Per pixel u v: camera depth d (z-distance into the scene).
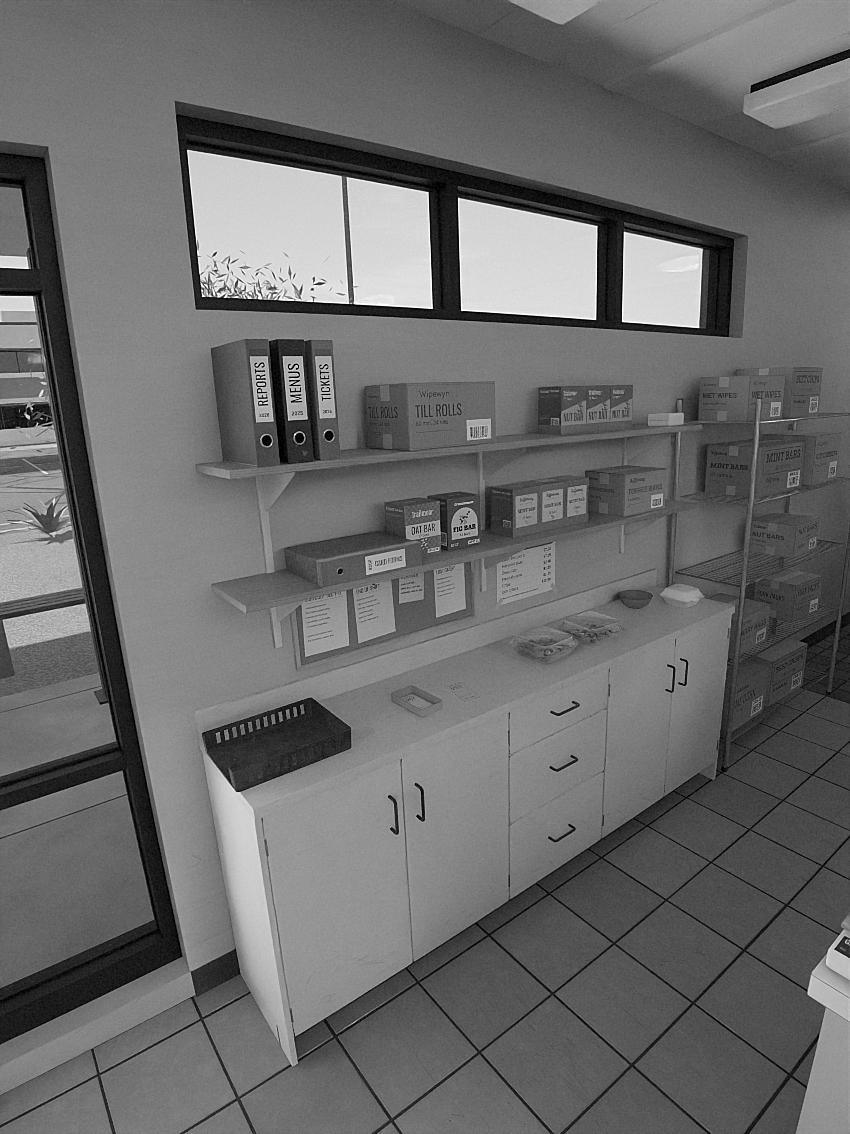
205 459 1.726
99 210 1.460
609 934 2.195
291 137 1.766
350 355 1.929
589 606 2.845
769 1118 1.570
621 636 2.520
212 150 1.707
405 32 1.830
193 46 1.505
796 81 2.191
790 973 1.992
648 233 2.844
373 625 2.156
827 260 3.675
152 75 1.466
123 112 1.446
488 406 1.966
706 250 3.300
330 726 1.874
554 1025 1.871
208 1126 1.611
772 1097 1.623
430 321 2.079
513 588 2.546
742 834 2.664
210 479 1.744
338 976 1.812
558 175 2.292
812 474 3.240
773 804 2.844
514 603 2.570
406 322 2.025
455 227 2.156
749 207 3.077
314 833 1.665
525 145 2.176
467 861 2.058
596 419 2.376
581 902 2.346
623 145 2.466
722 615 2.761
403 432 1.821
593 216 2.560
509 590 2.535
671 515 3.137
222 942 2.037
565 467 2.603
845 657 4.351
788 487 3.104
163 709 1.782
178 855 1.889
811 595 3.575
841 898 2.281
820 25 1.912
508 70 2.074
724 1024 1.840
